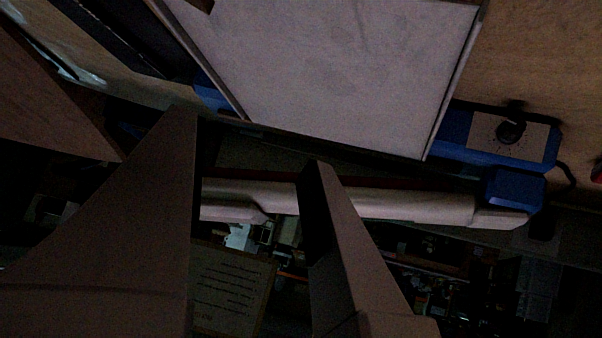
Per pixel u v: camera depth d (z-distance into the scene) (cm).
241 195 41.1
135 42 45.7
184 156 7.0
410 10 20.5
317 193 9.2
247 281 63.8
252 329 62.8
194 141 7.5
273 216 277.1
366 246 8.8
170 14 27.4
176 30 28.1
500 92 36.5
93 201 5.4
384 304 7.7
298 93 33.3
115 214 5.4
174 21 27.8
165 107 67.2
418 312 774.7
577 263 61.5
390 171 45.9
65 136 20.6
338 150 46.7
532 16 27.7
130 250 5.2
